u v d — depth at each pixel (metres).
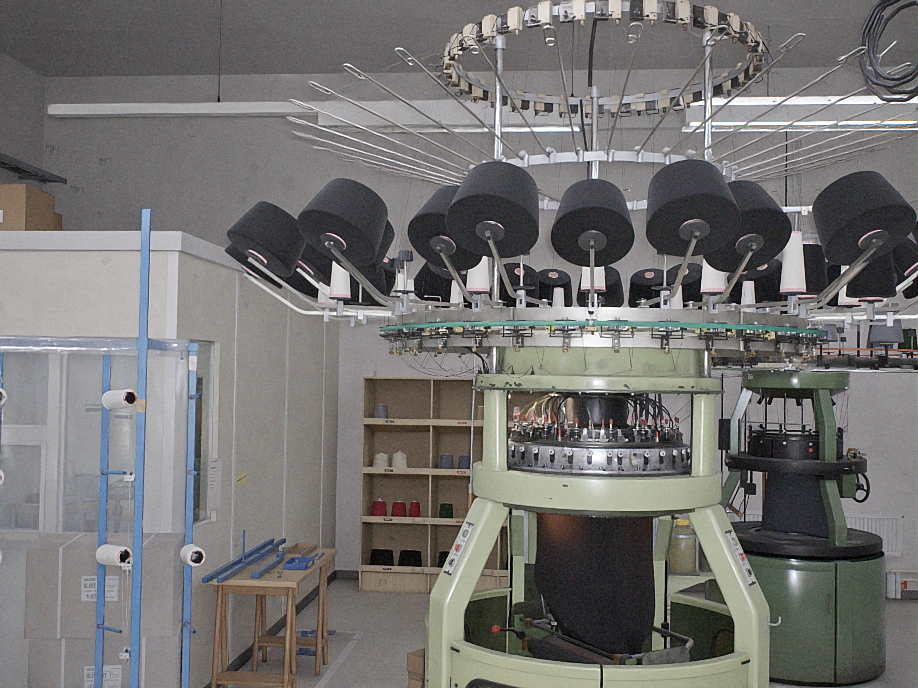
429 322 3.262
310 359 8.065
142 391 3.504
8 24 8.054
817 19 7.648
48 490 5.207
